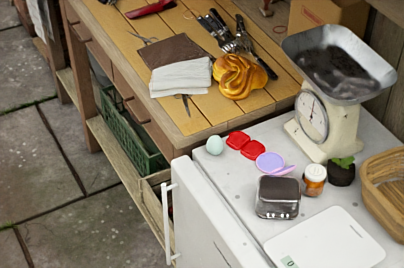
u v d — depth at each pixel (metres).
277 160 1.551
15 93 3.024
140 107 1.801
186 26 1.903
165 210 1.605
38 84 3.074
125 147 2.462
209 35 1.871
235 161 1.552
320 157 1.534
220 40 1.836
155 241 2.418
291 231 1.380
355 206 1.454
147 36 1.865
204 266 1.611
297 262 1.323
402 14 1.211
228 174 1.521
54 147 2.771
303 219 1.426
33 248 2.392
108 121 2.586
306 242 1.359
